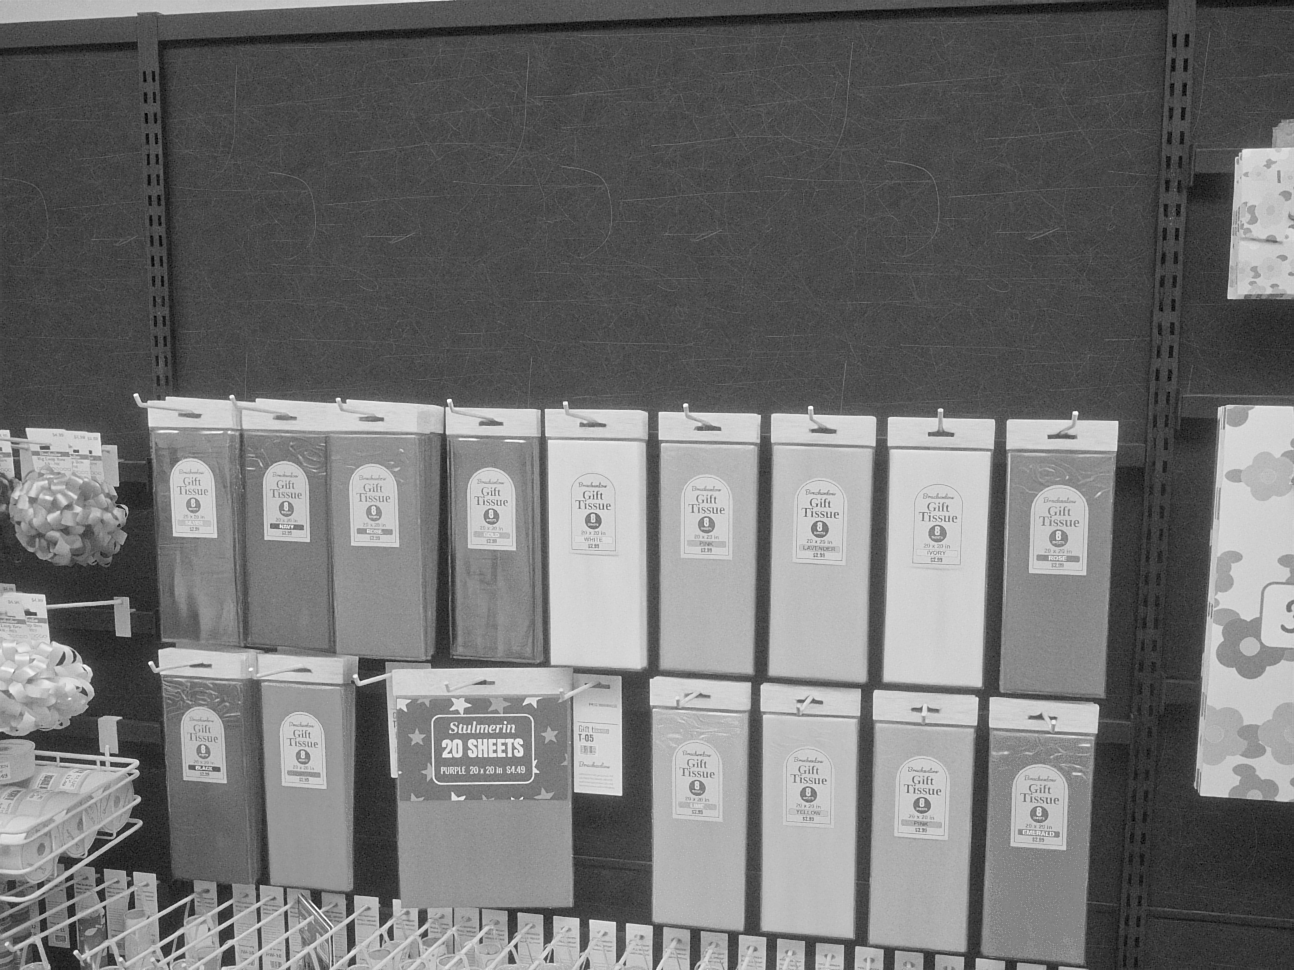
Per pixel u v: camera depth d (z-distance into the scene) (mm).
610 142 1617
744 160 1586
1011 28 1504
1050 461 1489
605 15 1586
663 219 1615
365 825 1809
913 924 1593
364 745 1794
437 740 1663
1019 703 1533
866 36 1538
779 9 1543
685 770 1626
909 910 1592
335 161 1693
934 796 1567
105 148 1757
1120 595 1562
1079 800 1532
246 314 1746
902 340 1575
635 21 1589
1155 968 1611
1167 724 1570
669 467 1587
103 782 1743
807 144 1568
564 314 1657
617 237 1630
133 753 1871
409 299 1697
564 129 1626
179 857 1769
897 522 1544
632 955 1711
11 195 1796
